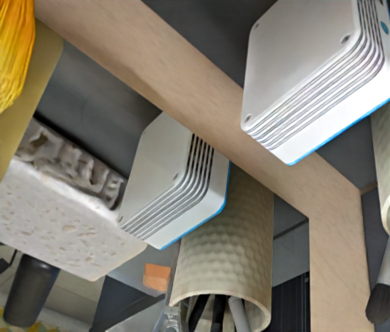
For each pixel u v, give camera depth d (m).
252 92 0.219
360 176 0.350
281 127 0.206
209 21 0.259
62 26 0.207
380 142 0.222
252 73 0.228
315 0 0.211
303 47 0.199
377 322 0.199
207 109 0.262
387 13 0.216
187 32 0.265
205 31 0.264
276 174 0.289
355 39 0.173
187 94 0.254
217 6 0.252
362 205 0.358
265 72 0.217
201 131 0.251
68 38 0.207
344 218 0.332
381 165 0.216
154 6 0.254
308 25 0.205
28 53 0.113
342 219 0.329
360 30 0.174
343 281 0.297
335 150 0.330
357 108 0.195
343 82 0.186
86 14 0.221
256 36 0.246
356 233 0.336
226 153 0.259
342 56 0.176
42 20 0.200
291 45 0.209
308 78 0.185
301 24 0.211
